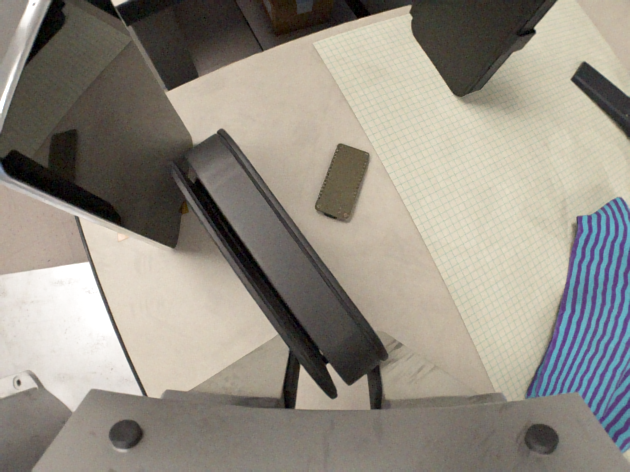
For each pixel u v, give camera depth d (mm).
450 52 236
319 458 54
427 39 252
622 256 222
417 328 230
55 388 361
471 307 233
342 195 235
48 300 378
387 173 246
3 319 369
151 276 226
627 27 295
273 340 114
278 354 107
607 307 217
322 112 251
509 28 175
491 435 55
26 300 376
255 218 84
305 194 241
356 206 241
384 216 241
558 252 244
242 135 245
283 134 247
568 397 60
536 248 243
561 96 268
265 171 242
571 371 217
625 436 200
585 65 269
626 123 255
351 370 82
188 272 228
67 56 92
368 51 262
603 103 261
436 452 53
